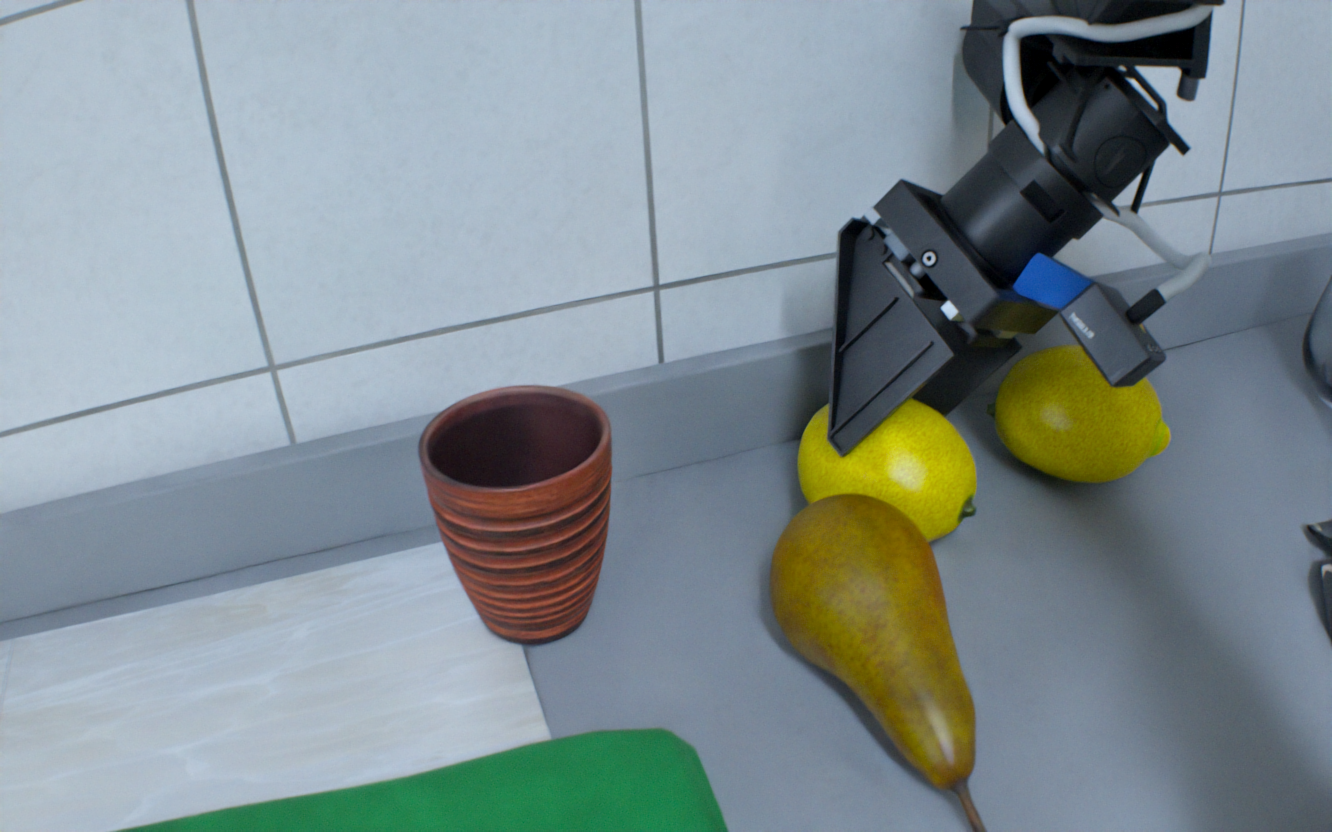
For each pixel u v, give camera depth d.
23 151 0.405
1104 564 0.501
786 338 0.582
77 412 0.478
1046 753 0.408
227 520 0.513
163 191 0.440
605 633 0.484
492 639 0.482
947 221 0.462
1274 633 0.449
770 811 0.396
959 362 0.531
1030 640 0.463
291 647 0.480
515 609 0.455
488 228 0.504
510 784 0.386
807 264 0.573
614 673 0.462
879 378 0.474
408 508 0.545
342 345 0.510
